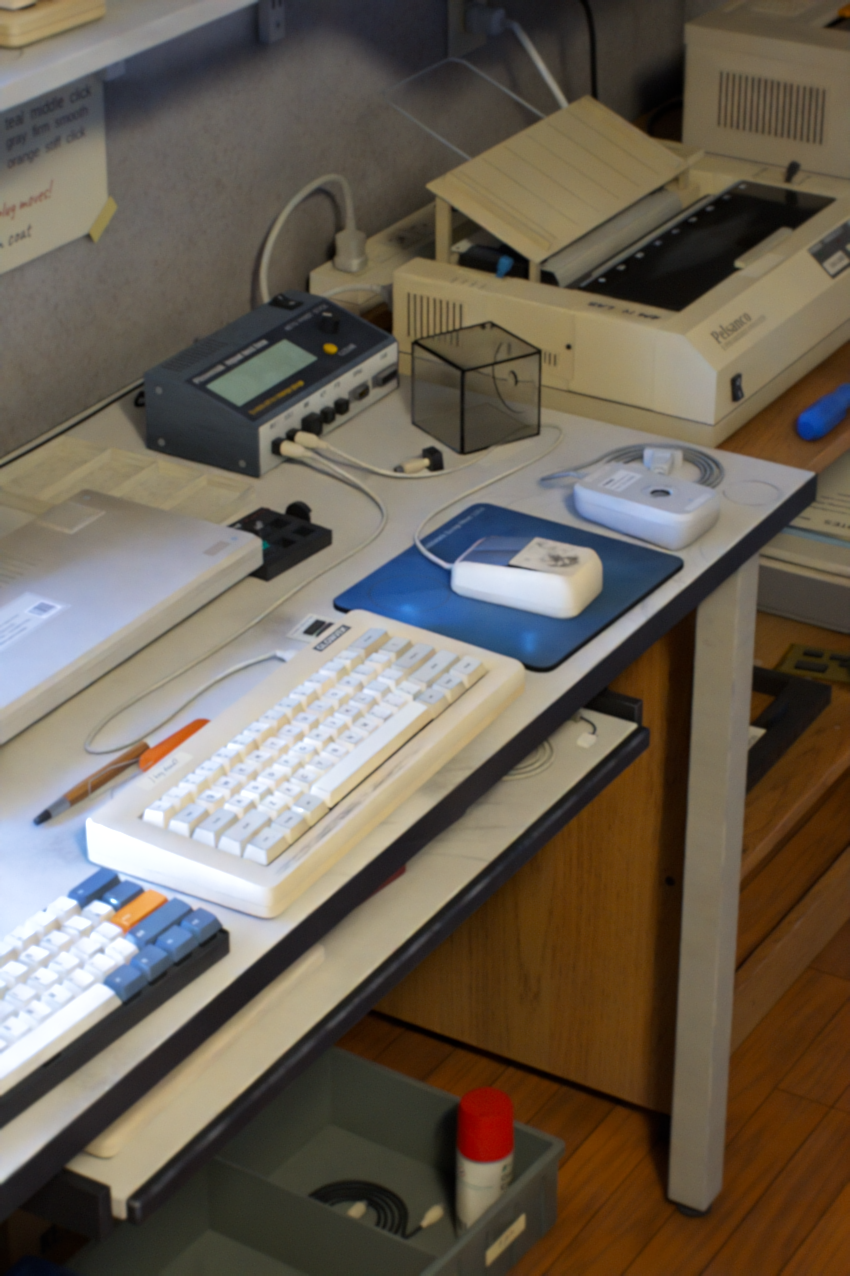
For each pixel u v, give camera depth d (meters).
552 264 2.624
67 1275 2.399
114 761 1.950
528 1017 2.823
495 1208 2.567
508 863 2.064
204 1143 1.784
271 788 1.880
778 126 2.947
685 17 3.385
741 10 3.004
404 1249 2.532
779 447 2.511
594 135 2.779
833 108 2.910
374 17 2.801
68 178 2.438
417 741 1.939
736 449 2.508
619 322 2.488
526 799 2.136
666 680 2.569
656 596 2.181
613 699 2.243
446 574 2.201
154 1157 1.772
